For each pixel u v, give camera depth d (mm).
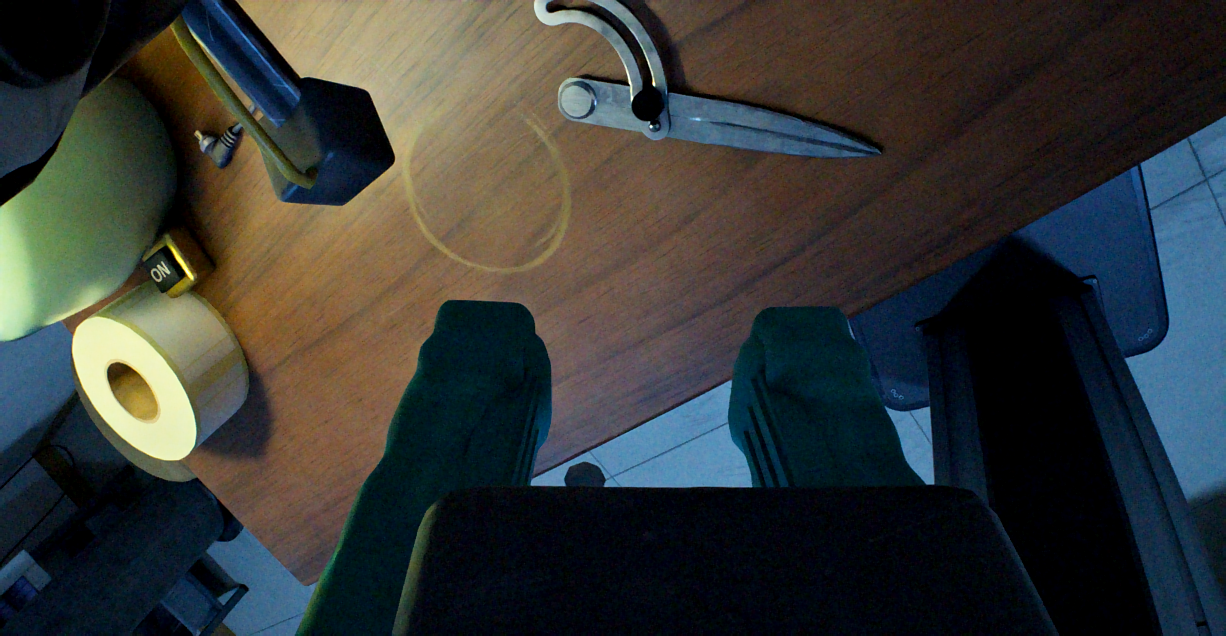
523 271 352
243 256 398
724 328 338
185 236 394
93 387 419
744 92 287
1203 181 1028
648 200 319
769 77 282
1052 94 255
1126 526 583
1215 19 225
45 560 2128
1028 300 940
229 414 440
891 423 109
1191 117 243
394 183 349
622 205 323
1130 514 593
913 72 266
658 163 310
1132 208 854
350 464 453
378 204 357
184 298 414
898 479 98
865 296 312
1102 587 547
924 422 1358
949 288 971
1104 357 789
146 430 422
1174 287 1113
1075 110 255
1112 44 240
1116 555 566
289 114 180
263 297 408
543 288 354
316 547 507
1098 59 244
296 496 485
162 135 364
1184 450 1234
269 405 449
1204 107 240
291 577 2192
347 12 314
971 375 868
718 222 315
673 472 1572
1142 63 240
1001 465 721
